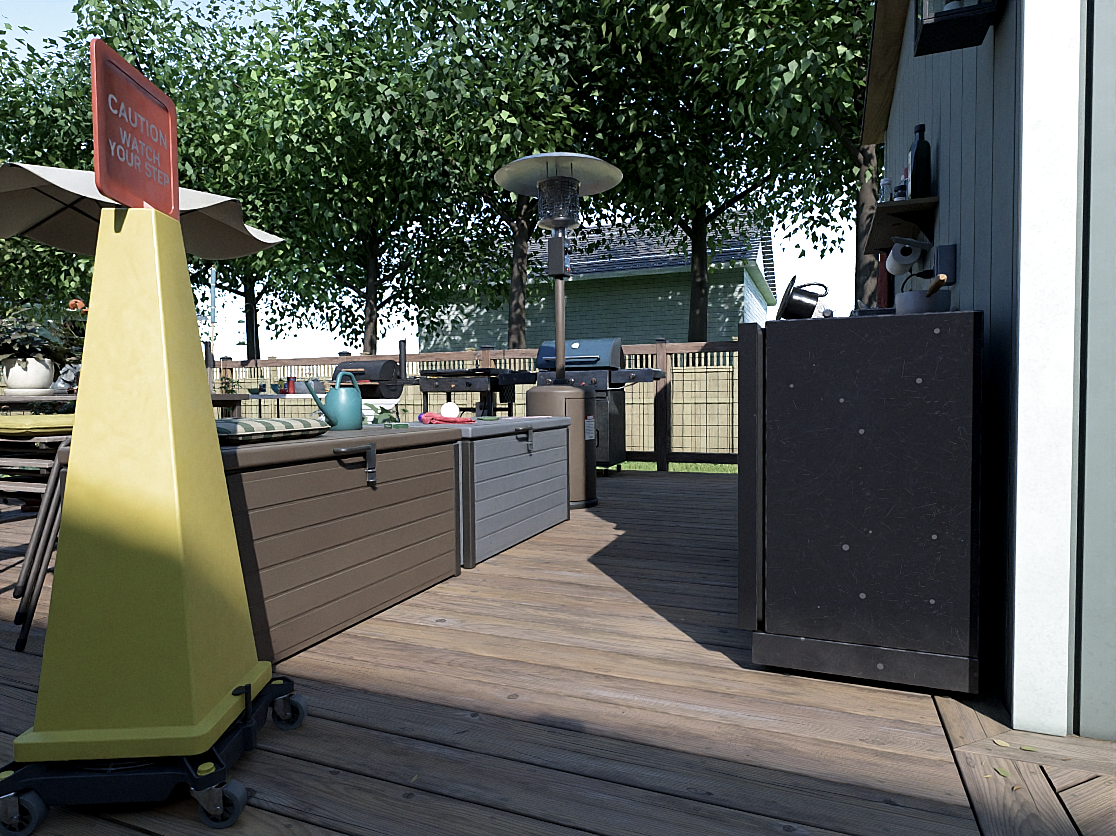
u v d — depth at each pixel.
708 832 1.056
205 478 1.233
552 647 1.837
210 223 5.426
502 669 1.694
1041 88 1.304
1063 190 1.297
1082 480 1.323
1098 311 1.295
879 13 3.316
